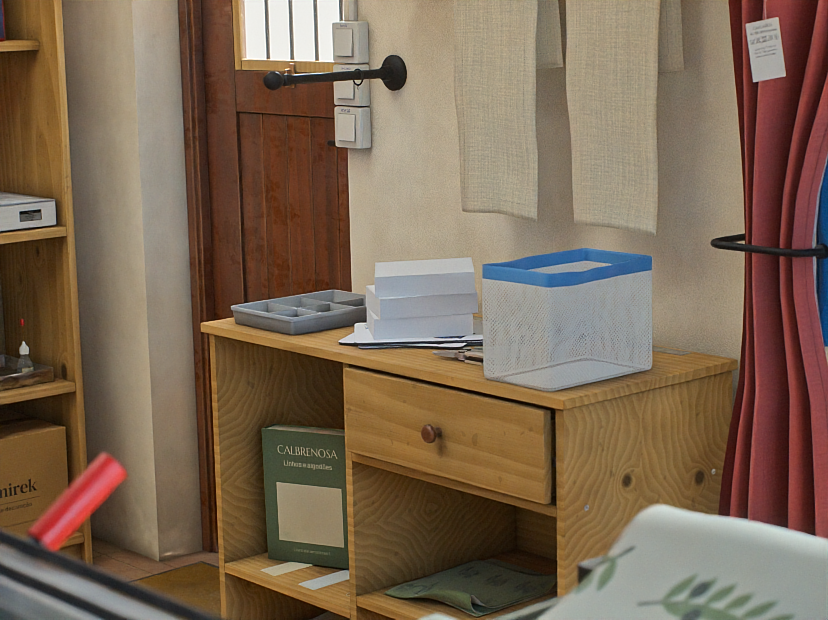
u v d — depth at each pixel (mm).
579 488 3025
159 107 4623
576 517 3028
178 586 4545
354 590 3451
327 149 4333
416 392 3215
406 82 3825
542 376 3014
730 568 1595
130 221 4670
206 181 4682
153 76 4601
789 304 2860
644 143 3233
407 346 3391
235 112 4569
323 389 3876
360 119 3906
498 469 3085
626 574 1647
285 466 3724
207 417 4783
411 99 3821
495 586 3468
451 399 3150
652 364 3204
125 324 4751
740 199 3219
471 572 3549
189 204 4697
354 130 3918
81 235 4853
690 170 3294
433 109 3775
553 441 3026
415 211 3858
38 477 4608
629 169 3267
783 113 2832
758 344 2890
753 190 2860
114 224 4727
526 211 3469
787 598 1541
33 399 4787
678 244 3337
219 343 3691
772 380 2902
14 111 4665
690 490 3207
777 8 2759
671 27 3210
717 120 3234
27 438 4576
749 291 2913
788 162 2814
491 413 3080
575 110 3342
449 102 3737
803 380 2858
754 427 2896
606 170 3296
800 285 2831
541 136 3557
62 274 4596
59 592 1196
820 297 2892
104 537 4969
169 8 4608
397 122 3863
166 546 4790
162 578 4609
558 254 3211
